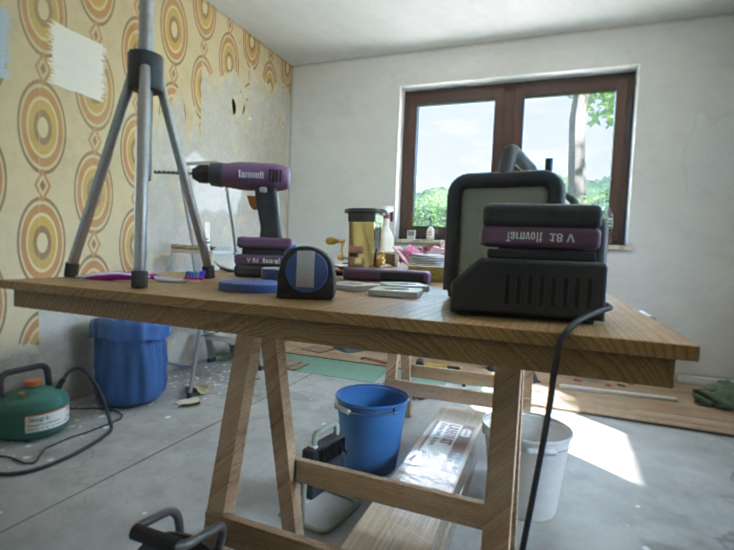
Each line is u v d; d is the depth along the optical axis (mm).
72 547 1232
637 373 393
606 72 3316
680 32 3059
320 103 4026
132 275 623
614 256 3244
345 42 3609
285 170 928
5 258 2011
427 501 1064
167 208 2856
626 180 3324
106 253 2474
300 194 4127
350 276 954
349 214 1142
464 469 1519
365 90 3872
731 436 2208
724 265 3015
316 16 3220
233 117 3400
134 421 2104
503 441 778
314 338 504
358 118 3903
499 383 799
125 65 2519
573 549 1309
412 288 702
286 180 928
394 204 3813
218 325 550
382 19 3225
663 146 3116
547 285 462
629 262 3211
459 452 1611
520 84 3561
